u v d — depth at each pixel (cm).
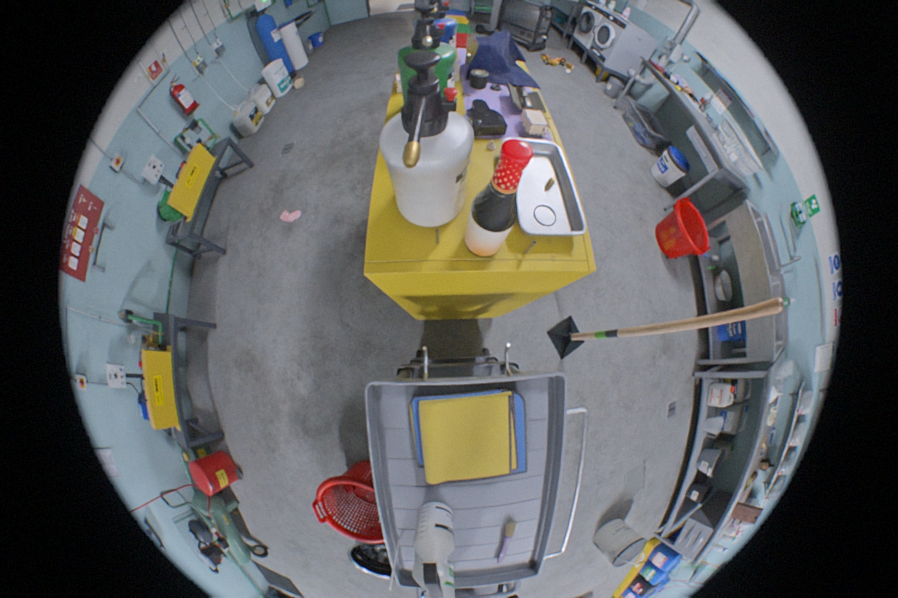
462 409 45.6
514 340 136.7
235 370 124.0
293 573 74.6
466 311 100.2
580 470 42.8
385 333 135.3
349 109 175.8
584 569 87.8
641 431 123.2
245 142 170.0
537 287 57.2
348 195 154.0
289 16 136.1
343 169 159.0
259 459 110.0
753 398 74.9
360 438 120.9
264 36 109.0
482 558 38.5
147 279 81.9
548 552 99.0
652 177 173.5
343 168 159.3
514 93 50.9
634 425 124.5
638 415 126.2
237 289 136.7
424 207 37.3
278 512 98.9
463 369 83.8
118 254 46.6
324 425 121.2
